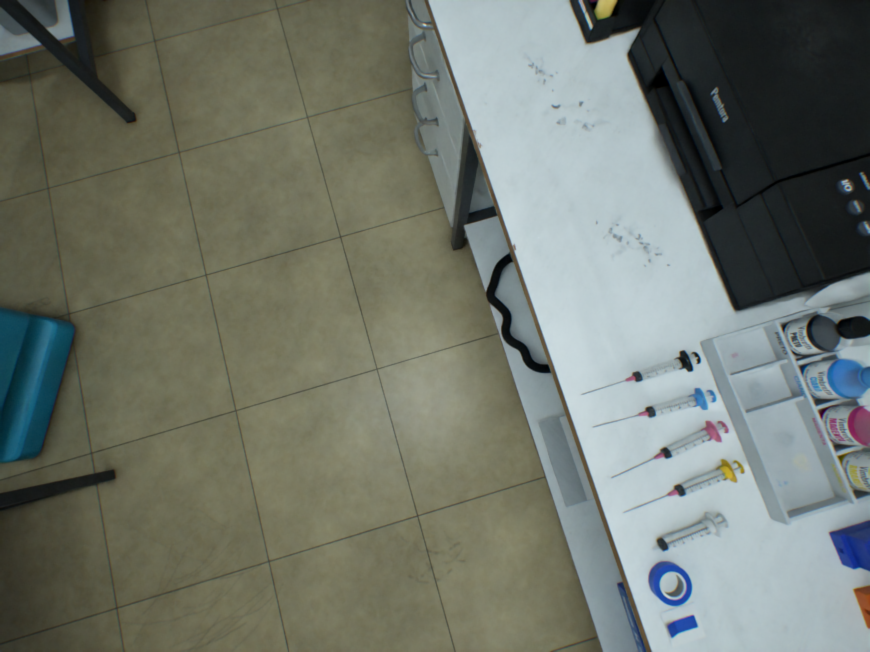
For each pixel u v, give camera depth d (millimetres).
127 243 1476
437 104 1012
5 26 1342
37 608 1296
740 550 571
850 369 546
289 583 1297
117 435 1374
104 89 1403
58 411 1389
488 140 670
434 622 1275
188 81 1572
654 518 579
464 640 1266
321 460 1353
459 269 1445
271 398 1386
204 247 1470
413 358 1400
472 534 1312
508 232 646
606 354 615
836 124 504
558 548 1302
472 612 1278
